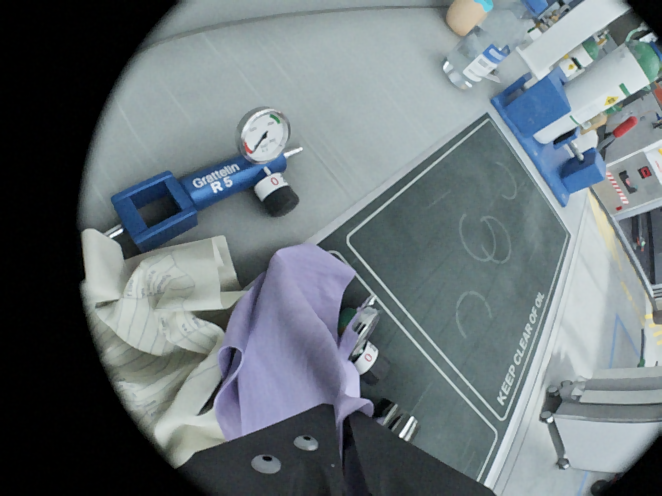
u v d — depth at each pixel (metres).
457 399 0.273
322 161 0.271
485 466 0.266
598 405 1.480
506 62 0.650
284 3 0.284
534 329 0.379
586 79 0.450
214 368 0.137
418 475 0.062
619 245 3.507
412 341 0.265
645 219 5.070
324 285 0.225
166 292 0.143
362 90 0.333
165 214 0.183
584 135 0.844
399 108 0.362
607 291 2.807
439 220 0.338
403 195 0.317
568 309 2.209
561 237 0.511
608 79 0.423
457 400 0.273
